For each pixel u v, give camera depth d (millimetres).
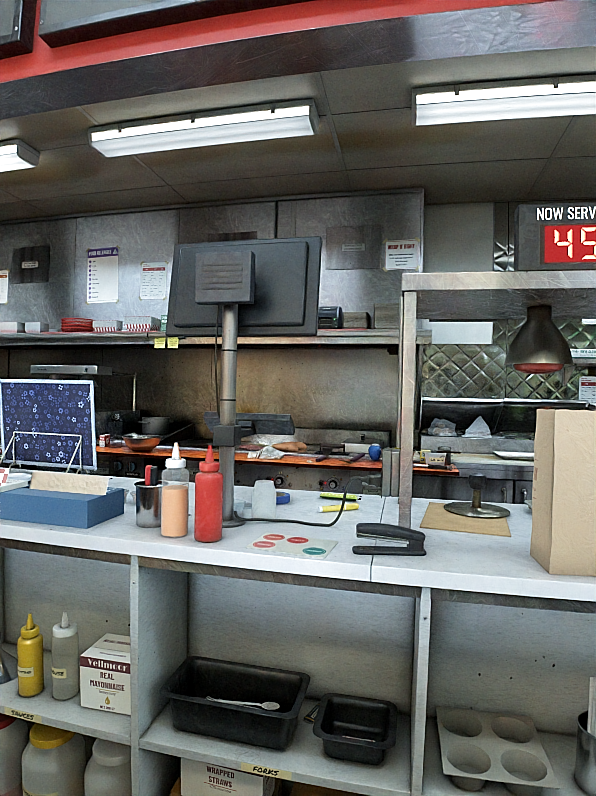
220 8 921
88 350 4049
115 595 1308
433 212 3421
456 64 1942
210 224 3486
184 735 1038
